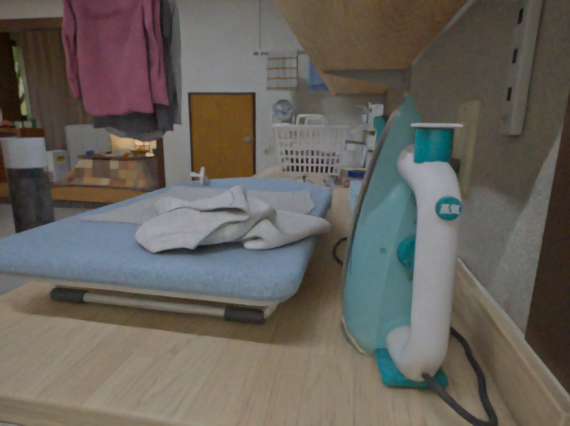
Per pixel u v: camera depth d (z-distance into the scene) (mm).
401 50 755
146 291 354
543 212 281
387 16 526
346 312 377
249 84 3916
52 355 344
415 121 318
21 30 4298
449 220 248
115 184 4690
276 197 677
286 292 326
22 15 4183
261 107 3948
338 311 435
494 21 404
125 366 330
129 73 1650
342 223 833
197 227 381
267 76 3495
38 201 2485
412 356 279
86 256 365
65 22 1644
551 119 277
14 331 383
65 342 365
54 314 418
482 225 407
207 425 268
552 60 280
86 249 385
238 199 411
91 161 4760
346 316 377
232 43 3852
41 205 2501
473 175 445
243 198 421
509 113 324
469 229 449
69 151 5548
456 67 547
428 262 259
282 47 3775
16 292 471
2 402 297
